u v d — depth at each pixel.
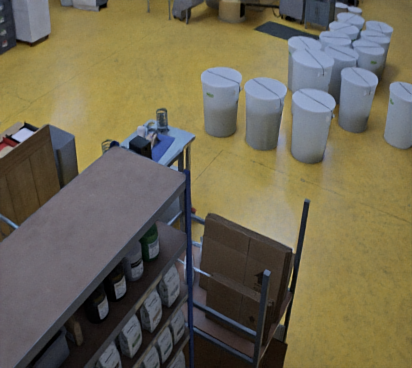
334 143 5.786
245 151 5.611
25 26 8.209
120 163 2.000
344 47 6.580
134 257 1.830
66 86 7.006
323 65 5.755
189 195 1.979
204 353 2.939
